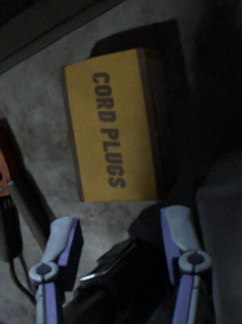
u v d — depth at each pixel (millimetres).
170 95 297
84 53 336
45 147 378
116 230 346
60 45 348
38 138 381
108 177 289
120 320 248
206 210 170
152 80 266
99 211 354
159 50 292
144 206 326
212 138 283
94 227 360
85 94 289
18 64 380
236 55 262
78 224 177
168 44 291
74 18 304
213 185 171
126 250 292
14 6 338
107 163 287
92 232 362
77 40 338
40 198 392
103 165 290
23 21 363
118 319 247
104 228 354
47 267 149
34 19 355
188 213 156
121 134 277
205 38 273
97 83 281
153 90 265
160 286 294
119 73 270
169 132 287
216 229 168
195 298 114
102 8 288
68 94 297
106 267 275
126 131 274
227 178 174
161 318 332
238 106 267
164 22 289
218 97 275
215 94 276
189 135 294
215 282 172
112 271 271
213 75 275
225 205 164
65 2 333
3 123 404
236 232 163
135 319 258
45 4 346
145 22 299
